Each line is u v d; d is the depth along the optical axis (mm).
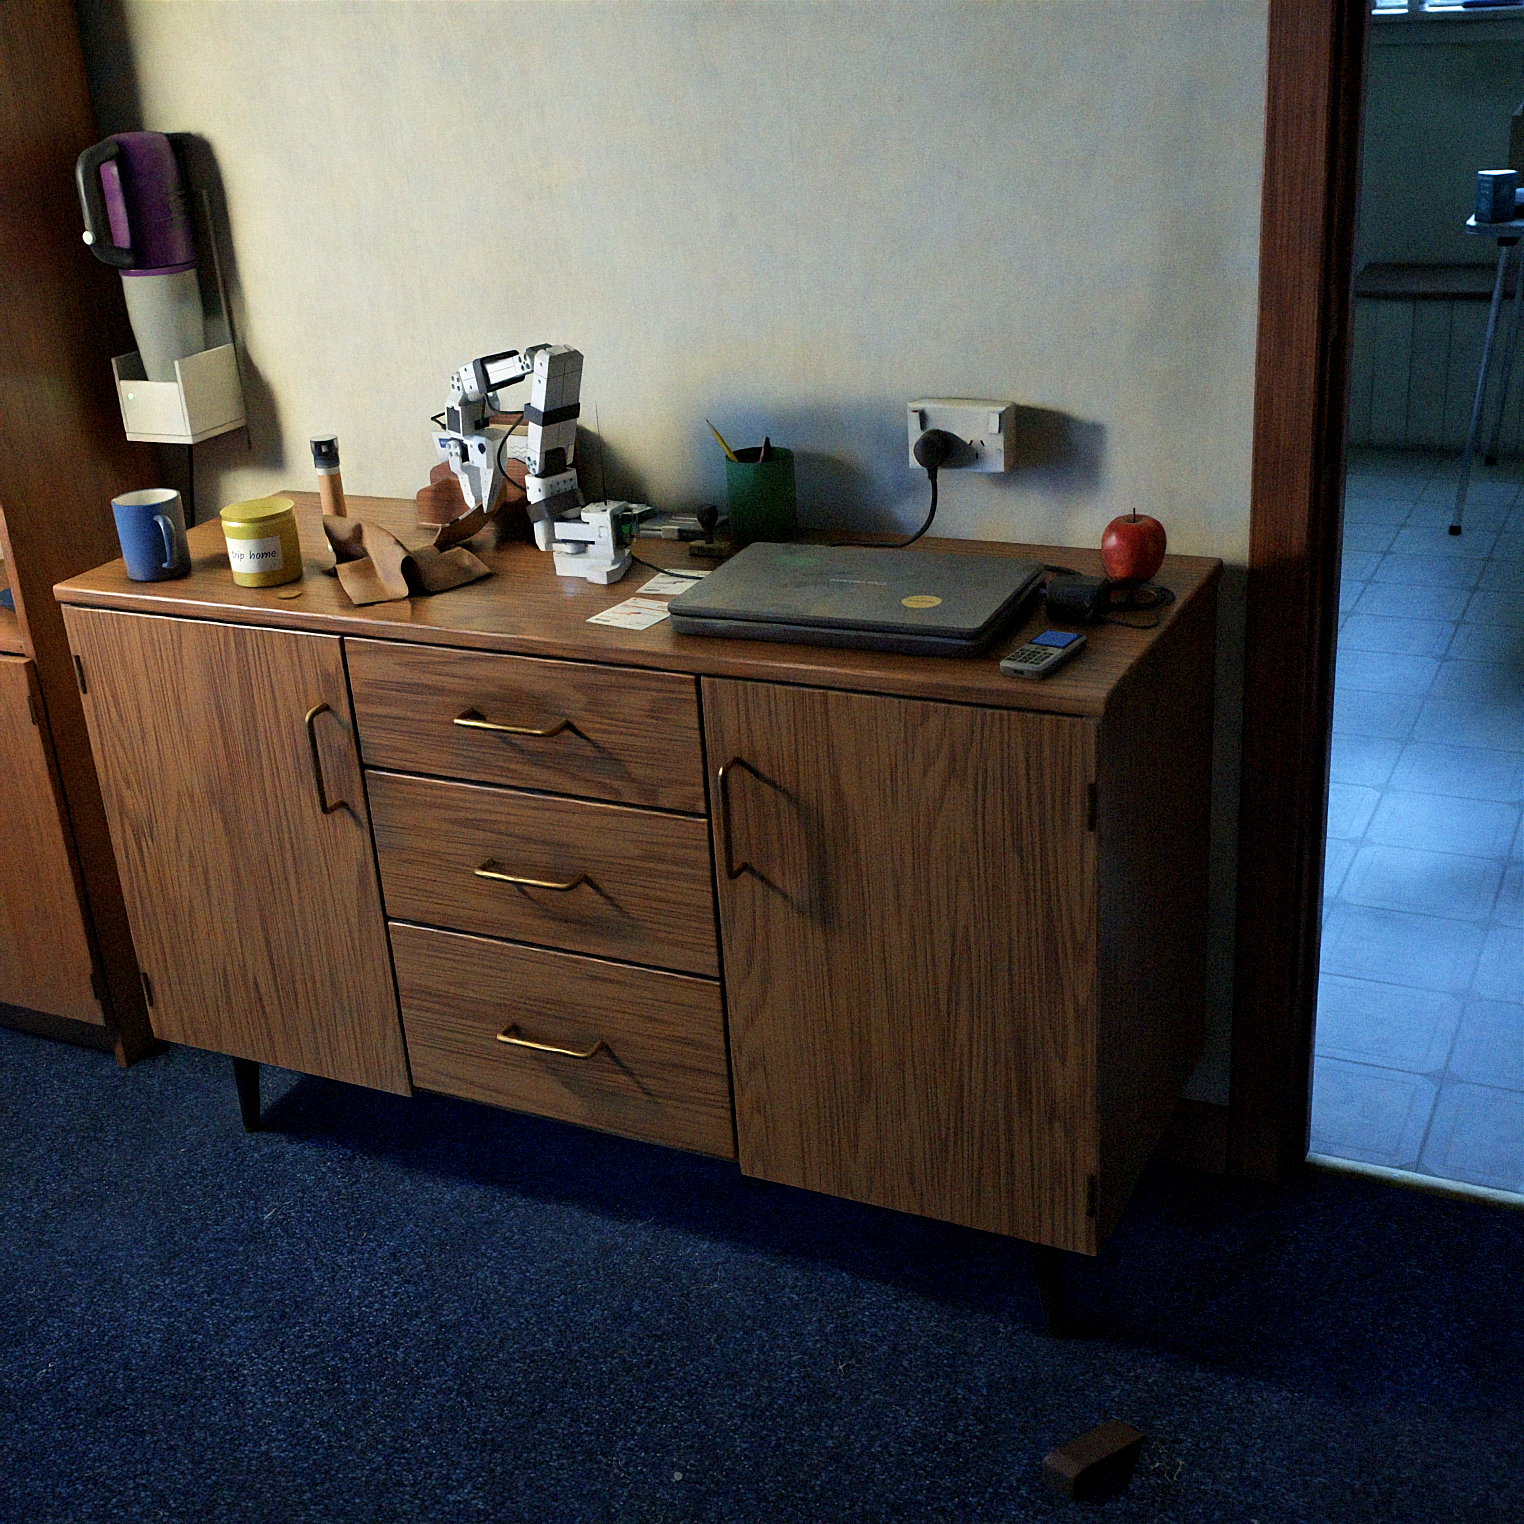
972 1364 2147
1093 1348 2158
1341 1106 2555
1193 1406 2064
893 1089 2065
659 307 2341
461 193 2403
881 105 2126
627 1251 2373
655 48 2218
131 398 2604
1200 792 2199
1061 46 2018
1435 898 3062
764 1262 2336
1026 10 2020
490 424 2441
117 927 2798
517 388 2475
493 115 2342
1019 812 1869
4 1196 2570
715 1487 2003
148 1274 2395
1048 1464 1963
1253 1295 2222
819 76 2145
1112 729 1832
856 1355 2173
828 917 2017
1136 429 2138
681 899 2094
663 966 2142
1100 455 2168
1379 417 5505
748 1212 2430
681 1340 2216
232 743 2306
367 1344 2246
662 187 2280
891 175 2151
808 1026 2084
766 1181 2487
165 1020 2557
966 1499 1964
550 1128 2632
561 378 2154
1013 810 1871
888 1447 2039
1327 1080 2614
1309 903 2308
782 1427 2076
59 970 2802
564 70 2278
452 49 2333
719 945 2100
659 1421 2097
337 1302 2320
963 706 1853
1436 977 2841
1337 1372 2097
